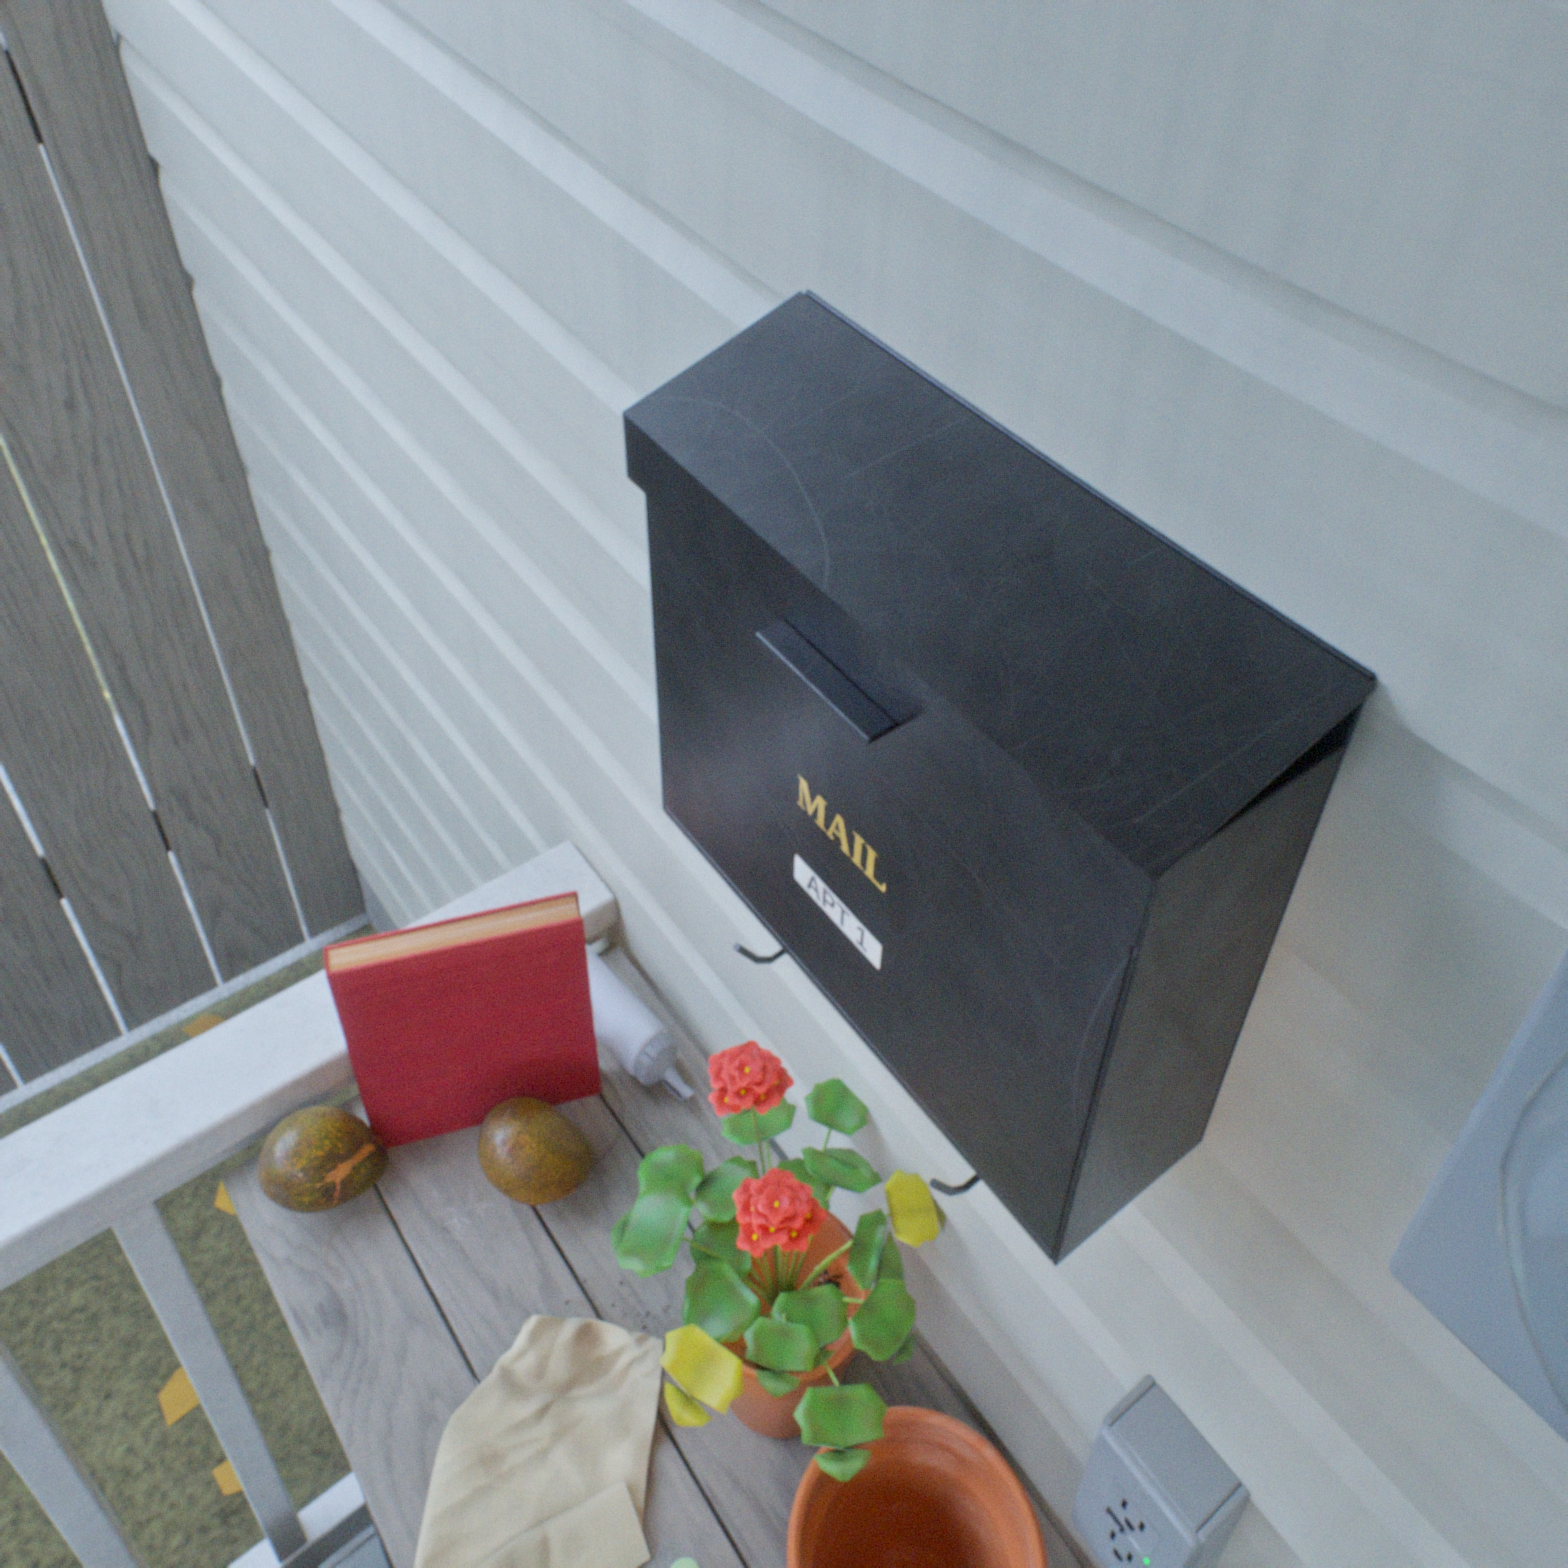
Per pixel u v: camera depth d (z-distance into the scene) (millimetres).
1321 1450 711
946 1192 728
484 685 1379
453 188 996
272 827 2292
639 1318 1068
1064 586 552
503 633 1294
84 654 1871
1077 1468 940
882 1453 897
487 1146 1083
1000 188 573
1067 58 518
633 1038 1185
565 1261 1112
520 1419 993
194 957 2244
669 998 1273
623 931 1312
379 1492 986
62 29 1523
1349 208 450
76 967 2120
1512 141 407
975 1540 899
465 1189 1138
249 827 2175
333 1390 1031
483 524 1219
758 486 616
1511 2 397
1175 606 536
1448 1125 562
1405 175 433
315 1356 1047
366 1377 1037
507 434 1098
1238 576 537
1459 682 479
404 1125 1148
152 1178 1107
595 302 885
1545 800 470
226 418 1821
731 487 619
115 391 1725
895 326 649
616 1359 1040
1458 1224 445
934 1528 924
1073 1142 588
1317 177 455
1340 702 498
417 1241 1107
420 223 1077
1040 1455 979
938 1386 1040
